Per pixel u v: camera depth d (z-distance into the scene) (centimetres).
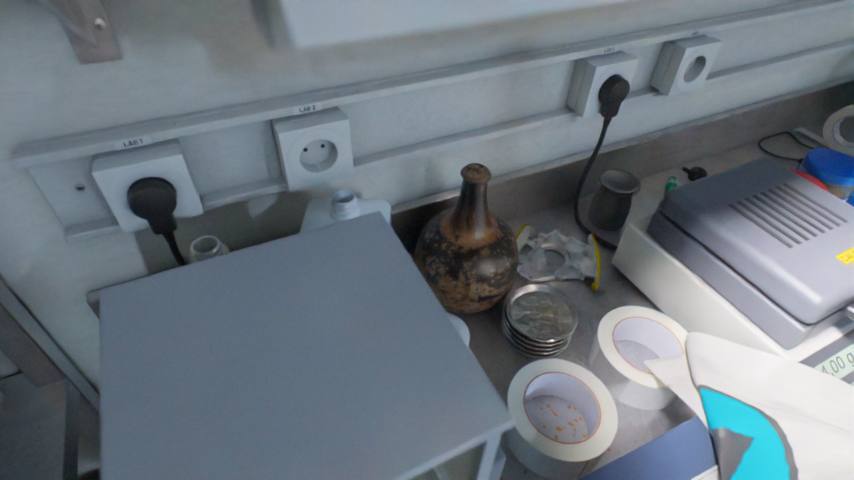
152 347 29.1
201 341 29.5
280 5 17.2
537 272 70.8
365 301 32.2
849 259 51.5
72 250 51.0
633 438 53.6
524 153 73.5
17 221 46.7
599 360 57.1
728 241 54.3
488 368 59.4
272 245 35.7
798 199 58.8
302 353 29.1
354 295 32.5
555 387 55.8
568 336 59.2
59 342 57.3
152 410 26.2
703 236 56.9
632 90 73.8
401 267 34.6
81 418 61.4
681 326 63.2
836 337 53.9
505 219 78.7
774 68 90.0
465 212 58.3
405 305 32.1
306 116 50.2
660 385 53.1
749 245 52.8
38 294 52.3
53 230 48.8
